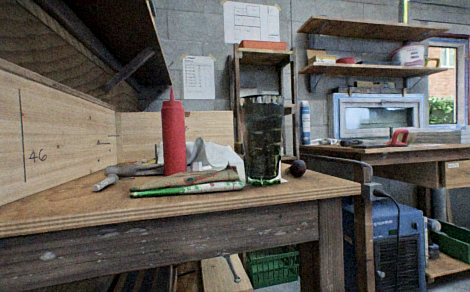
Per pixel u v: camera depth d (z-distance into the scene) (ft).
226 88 4.820
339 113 5.194
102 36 2.291
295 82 4.372
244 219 0.996
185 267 3.530
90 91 2.251
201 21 4.668
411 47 5.171
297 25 5.199
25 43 1.386
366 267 3.315
